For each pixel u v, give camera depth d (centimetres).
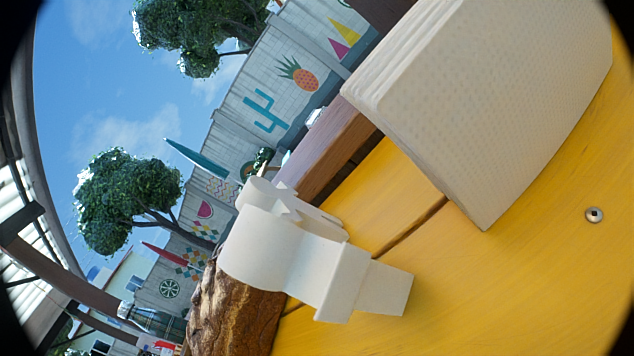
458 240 9.4
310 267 7.2
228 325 15.0
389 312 9.1
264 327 17.5
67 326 250.9
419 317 8.7
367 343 10.1
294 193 18.8
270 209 15.6
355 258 6.1
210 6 396.0
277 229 6.7
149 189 484.1
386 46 6.1
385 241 14.2
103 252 337.5
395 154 18.6
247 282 5.9
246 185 14.7
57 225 97.7
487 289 6.7
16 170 44.4
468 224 9.3
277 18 382.0
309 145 29.3
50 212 87.0
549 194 6.0
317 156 23.0
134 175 418.6
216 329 14.1
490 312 6.0
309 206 18.3
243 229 6.6
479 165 5.8
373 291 8.8
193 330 14.2
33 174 62.2
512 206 7.5
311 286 6.8
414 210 13.3
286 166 35.8
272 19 382.0
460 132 5.0
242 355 14.7
